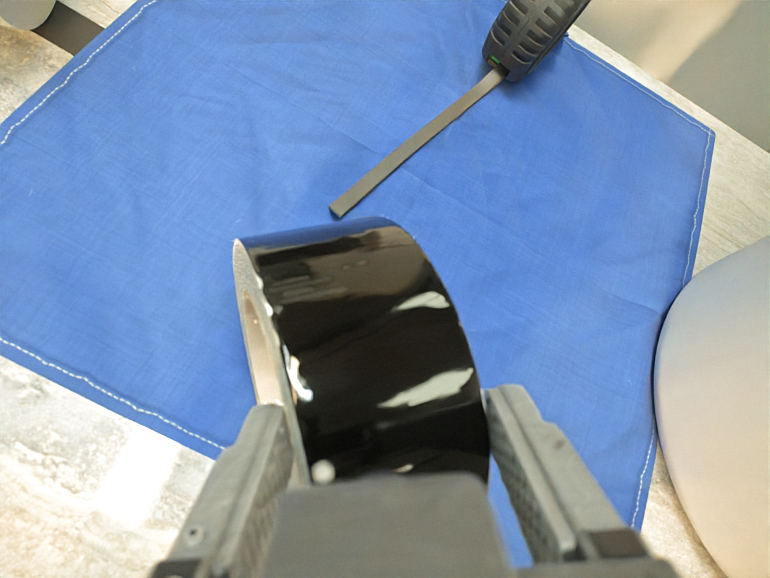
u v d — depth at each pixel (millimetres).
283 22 290
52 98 236
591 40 366
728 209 347
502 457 116
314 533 51
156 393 207
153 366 210
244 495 97
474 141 301
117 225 225
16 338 200
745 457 209
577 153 322
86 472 192
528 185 301
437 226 273
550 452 100
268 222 246
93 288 214
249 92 268
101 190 228
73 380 200
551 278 283
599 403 264
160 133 246
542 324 271
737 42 524
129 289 218
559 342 271
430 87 305
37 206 218
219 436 209
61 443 193
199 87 260
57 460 191
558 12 266
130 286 218
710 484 228
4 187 217
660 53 569
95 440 197
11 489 184
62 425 195
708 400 229
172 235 231
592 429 259
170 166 242
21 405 193
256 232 243
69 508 187
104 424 199
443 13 330
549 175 309
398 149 276
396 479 58
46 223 217
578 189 312
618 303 290
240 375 219
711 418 226
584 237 300
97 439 197
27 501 184
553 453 99
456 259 270
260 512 100
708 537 237
